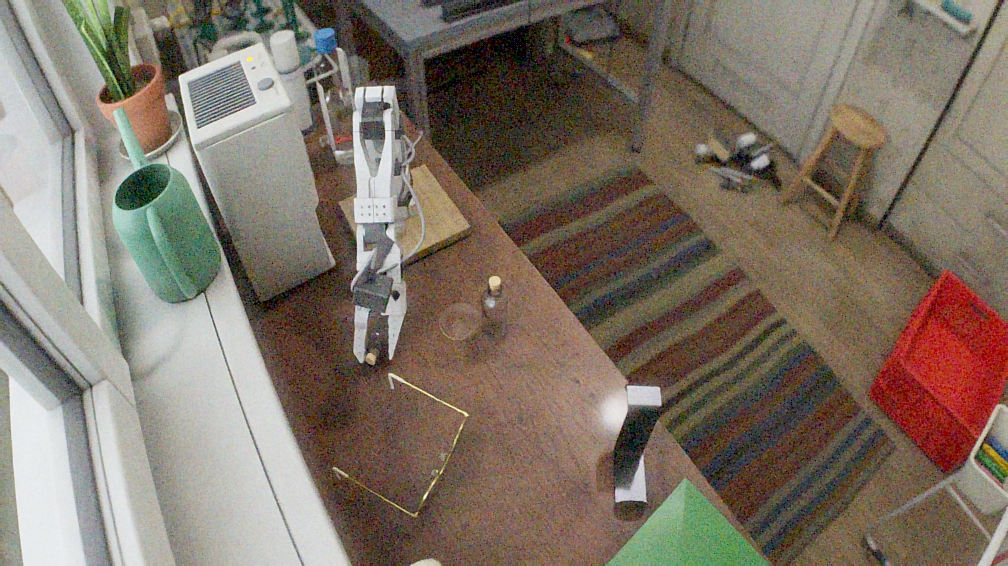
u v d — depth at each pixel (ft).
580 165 7.662
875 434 5.291
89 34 2.033
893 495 4.926
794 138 7.702
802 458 5.196
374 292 2.113
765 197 7.371
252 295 2.776
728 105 8.635
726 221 7.082
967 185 5.562
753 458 5.220
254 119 2.065
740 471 5.145
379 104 2.215
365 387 2.480
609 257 6.683
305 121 3.422
